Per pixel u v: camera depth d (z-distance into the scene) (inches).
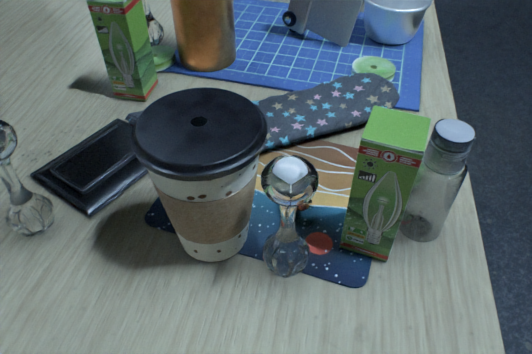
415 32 21.67
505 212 49.37
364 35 22.72
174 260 12.97
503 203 50.34
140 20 17.15
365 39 22.42
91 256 13.07
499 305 41.20
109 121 17.73
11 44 22.23
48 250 13.22
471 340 11.25
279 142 16.03
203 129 10.26
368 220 11.95
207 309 11.85
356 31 23.04
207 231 11.45
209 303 11.98
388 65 19.93
